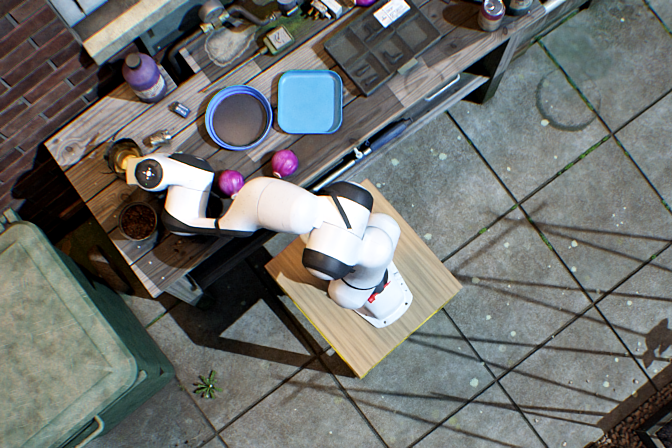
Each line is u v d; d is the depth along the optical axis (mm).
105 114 2526
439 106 3142
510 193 3452
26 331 2345
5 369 2336
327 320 2717
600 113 3483
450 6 2600
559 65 3485
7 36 1954
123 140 2452
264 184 2027
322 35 2574
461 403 3393
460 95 3149
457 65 2592
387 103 2574
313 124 2555
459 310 3413
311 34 2572
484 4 2488
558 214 3452
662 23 3518
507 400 3404
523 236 3441
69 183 2952
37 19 1980
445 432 3384
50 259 2377
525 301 3429
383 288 2600
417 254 2743
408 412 3380
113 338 2379
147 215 2445
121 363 2372
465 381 3398
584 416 3418
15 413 2332
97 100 2565
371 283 2311
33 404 2336
